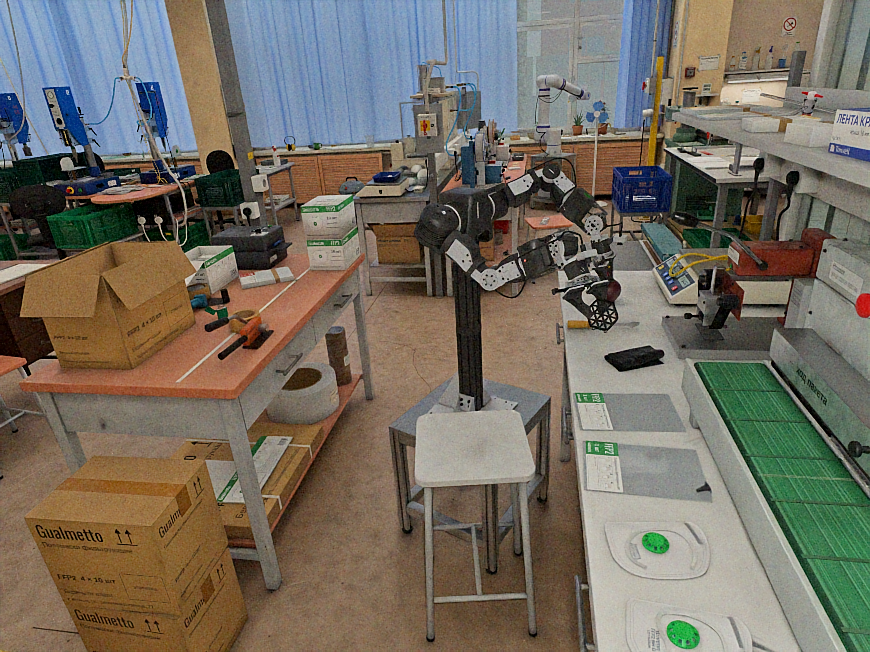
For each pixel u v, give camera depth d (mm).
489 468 1466
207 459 2220
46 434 2861
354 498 2275
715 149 4782
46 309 1569
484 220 1662
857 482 841
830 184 1434
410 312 4068
